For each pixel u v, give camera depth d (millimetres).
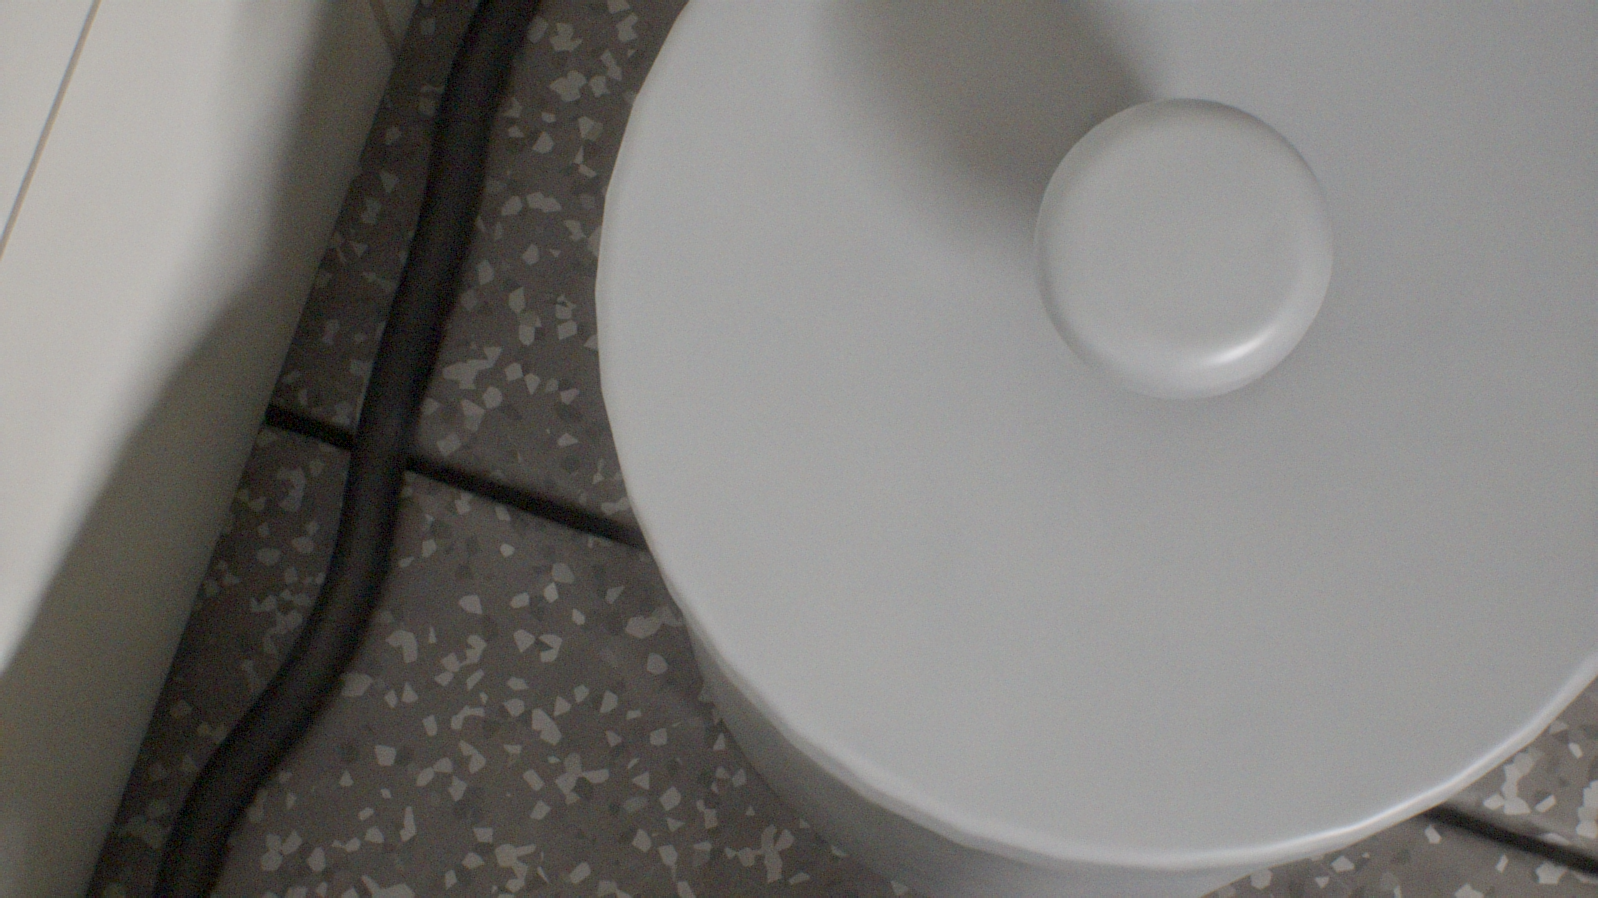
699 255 337
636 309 336
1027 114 339
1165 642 330
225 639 469
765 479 333
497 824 465
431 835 465
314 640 462
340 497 473
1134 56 340
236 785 459
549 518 475
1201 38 341
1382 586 331
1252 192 314
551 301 477
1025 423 334
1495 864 464
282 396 475
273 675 468
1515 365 335
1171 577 331
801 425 334
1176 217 313
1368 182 338
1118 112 339
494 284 478
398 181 480
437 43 484
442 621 470
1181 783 328
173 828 459
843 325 336
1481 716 329
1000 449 333
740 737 447
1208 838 327
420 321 470
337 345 476
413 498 473
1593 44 340
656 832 465
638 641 469
